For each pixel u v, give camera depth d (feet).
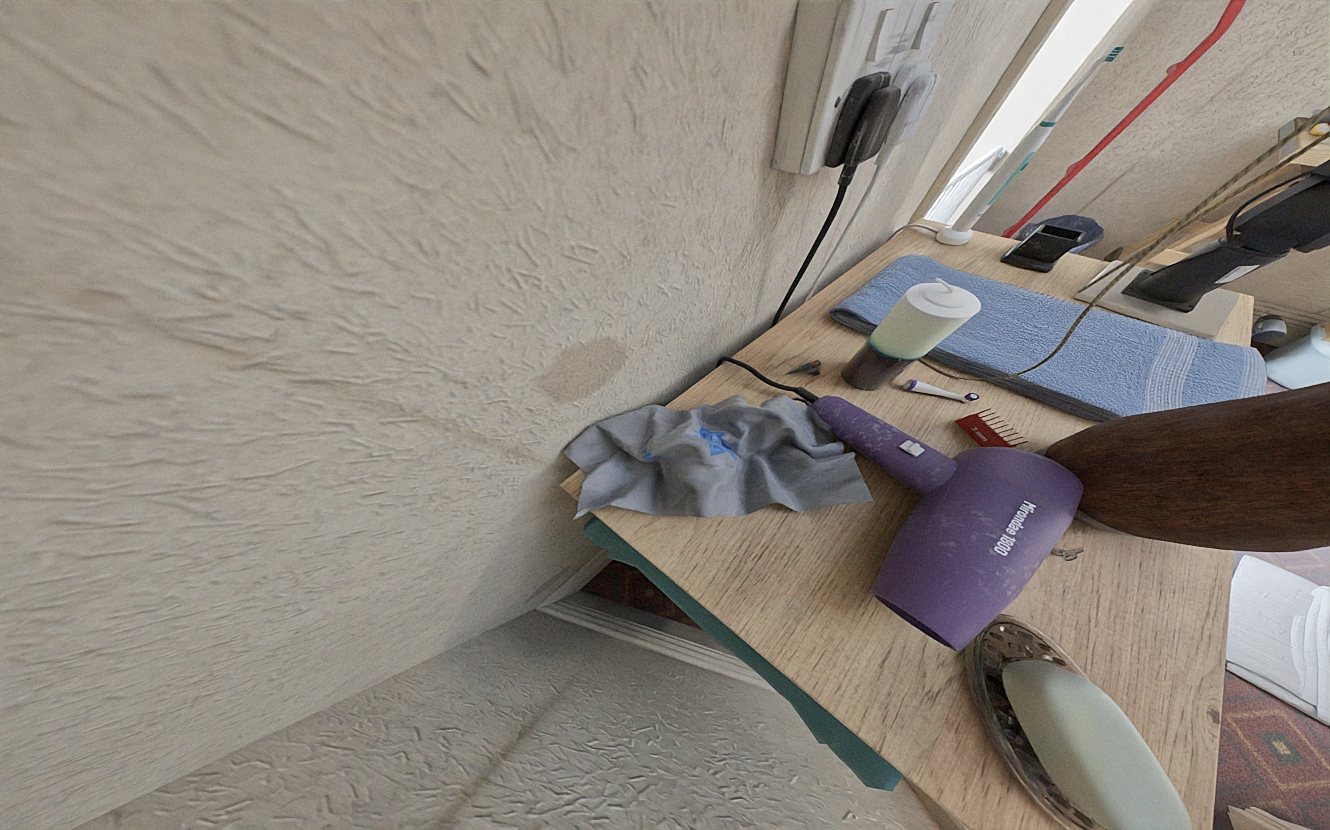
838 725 0.929
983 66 1.252
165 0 0.215
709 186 0.678
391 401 0.518
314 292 0.365
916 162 1.479
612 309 0.732
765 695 2.031
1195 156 3.753
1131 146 3.952
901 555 0.704
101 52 0.213
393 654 1.204
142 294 0.288
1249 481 0.558
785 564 0.835
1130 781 0.510
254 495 0.471
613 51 0.404
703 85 0.516
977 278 1.462
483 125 0.367
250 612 0.612
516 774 1.060
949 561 0.637
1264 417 0.549
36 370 0.277
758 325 1.513
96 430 0.324
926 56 0.741
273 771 0.882
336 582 0.720
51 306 0.262
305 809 0.816
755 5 0.487
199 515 0.439
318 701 1.048
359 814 0.836
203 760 0.833
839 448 0.966
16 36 0.195
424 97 0.323
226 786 0.820
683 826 1.035
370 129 0.313
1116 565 0.819
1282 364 4.074
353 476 0.564
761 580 0.815
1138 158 3.993
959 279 1.459
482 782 1.004
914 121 0.769
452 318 0.494
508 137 0.390
